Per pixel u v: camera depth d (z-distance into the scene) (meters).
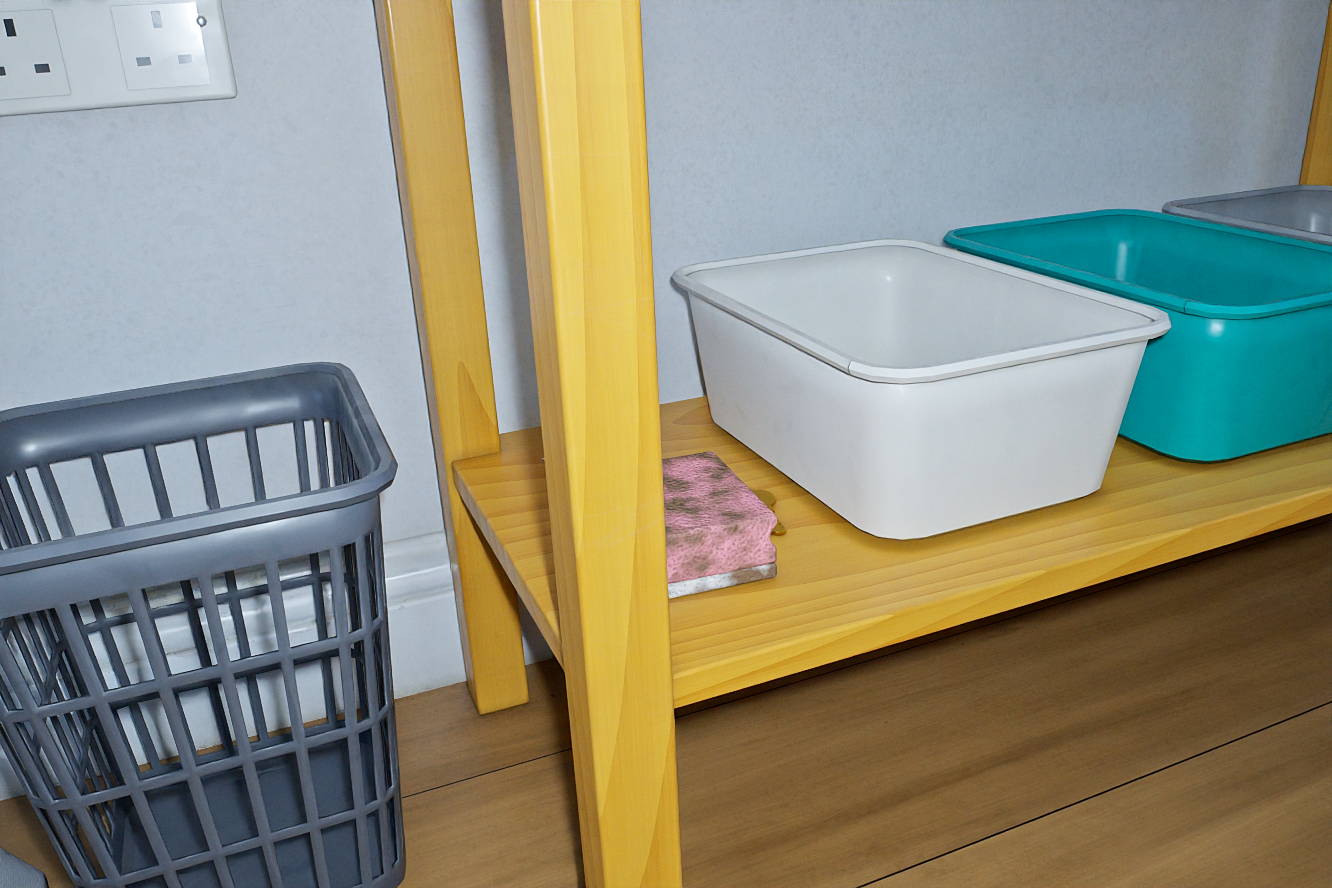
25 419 0.593
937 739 0.709
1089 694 0.747
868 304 0.756
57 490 0.610
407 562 0.752
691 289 0.652
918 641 0.820
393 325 0.700
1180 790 0.652
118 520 0.628
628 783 0.453
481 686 0.745
